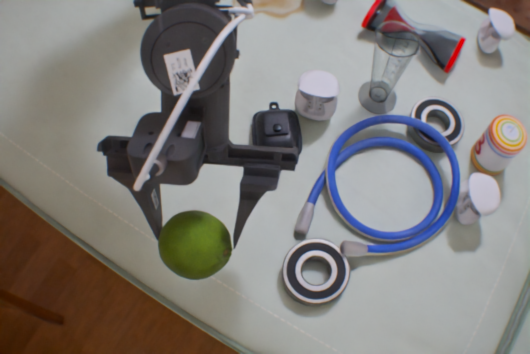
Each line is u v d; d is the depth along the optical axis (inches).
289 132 23.29
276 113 23.66
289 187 23.47
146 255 22.42
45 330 46.29
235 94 25.52
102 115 25.10
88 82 25.81
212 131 16.08
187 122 13.97
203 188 23.44
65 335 46.17
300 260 21.35
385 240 22.20
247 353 21.50
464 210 22.35
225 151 16.95
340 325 21.01
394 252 21.82
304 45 26.67
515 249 22.35
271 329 21.12
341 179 23.63
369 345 20.76
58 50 26.74
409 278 21.78
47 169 23.89
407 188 23.41
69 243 49.88
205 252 17.21
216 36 12.56
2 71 26.24
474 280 21.70
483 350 20.64
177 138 13.54
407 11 27.71
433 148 23.73
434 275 21.78
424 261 22.06
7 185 24.57
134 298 47.79
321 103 23.80
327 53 26.41
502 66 26.30
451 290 21.48
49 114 25.07
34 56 26.62
